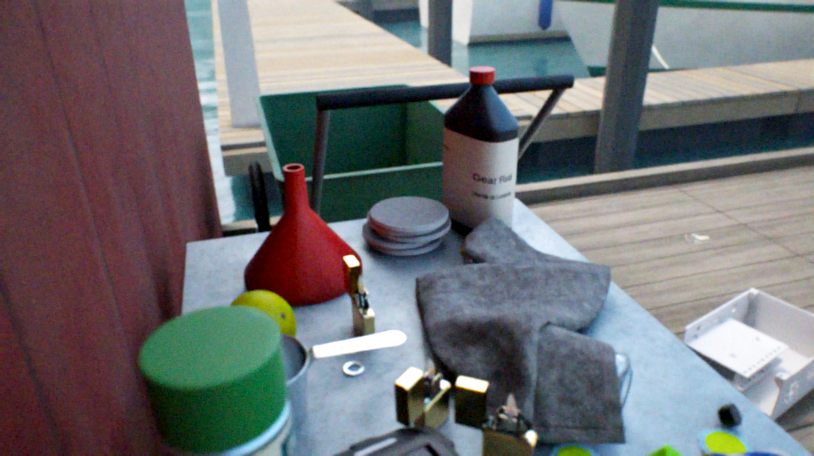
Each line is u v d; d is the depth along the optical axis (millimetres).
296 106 2208
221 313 316
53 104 409
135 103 753
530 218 855
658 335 608
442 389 489
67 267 389
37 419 305
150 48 984
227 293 689
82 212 442
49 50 418
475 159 744
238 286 702
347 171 2349
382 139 2343
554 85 1085
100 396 421
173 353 287
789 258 2357
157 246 765
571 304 594
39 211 352
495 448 452
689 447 478
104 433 418
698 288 2173
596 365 473
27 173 341
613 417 458
